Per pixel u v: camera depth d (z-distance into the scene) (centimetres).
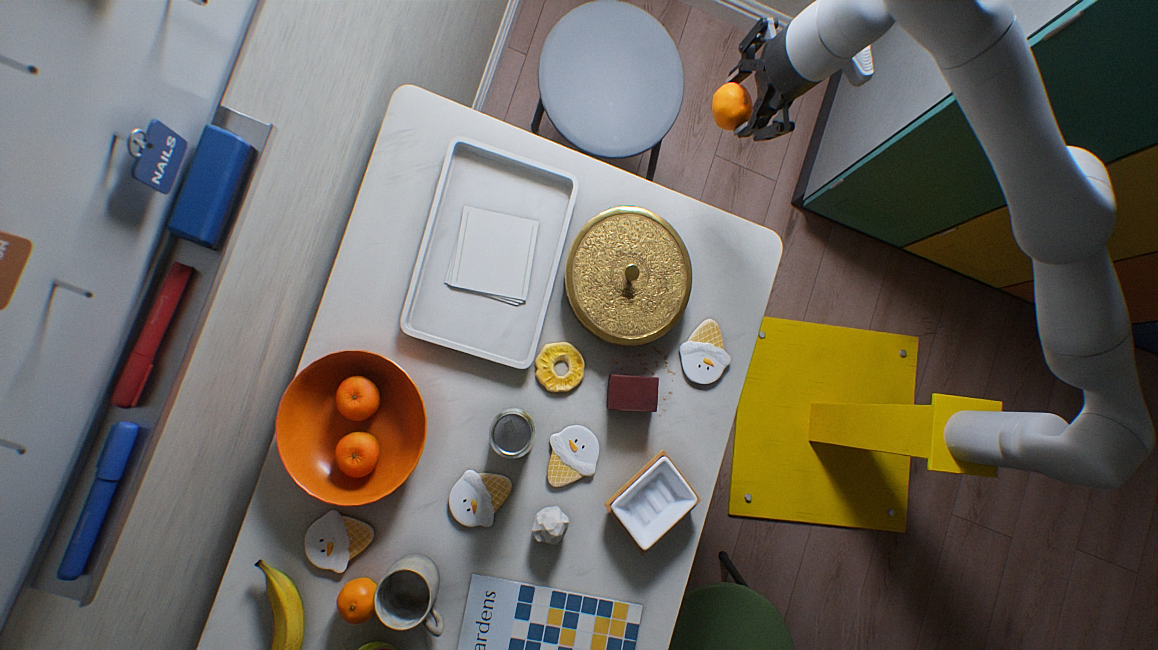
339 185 98.7
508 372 101.6
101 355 57.4
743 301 106.7
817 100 189.0
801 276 186.0
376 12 92.1
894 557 185.5
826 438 171.4
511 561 100.3
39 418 53.1
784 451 181.7
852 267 188.0
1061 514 192.1
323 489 93.7
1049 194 68.5
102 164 50.5
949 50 63.4
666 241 100.8
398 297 100.1
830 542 183.4
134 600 80.3
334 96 87.5
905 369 187.1
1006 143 67.1
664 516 100.4
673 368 104.7
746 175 185.4
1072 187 67.6
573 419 102.4
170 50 53.6
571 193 103.5
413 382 93.9
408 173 101.1
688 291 100.8
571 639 100.4
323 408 97.6
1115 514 194.1
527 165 101.5
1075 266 79.6
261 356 91.5
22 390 50.5
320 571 97.0
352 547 96.8
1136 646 192.8
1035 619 189.6
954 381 190.1
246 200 61.5
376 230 100.1
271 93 72.2
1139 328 174.7
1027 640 189.1
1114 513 194.1
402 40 104.9
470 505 99.0
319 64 80.7
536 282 102.4
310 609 96.6
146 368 59.4
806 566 182.3
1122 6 86.7
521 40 179.3
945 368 189.9
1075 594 191.4
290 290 93.7
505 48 176.3
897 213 160.2
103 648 77.4
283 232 85.7
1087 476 95.2
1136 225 131.0
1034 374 193.2
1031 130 65.7
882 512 184.3
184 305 61.1
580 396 102.7
